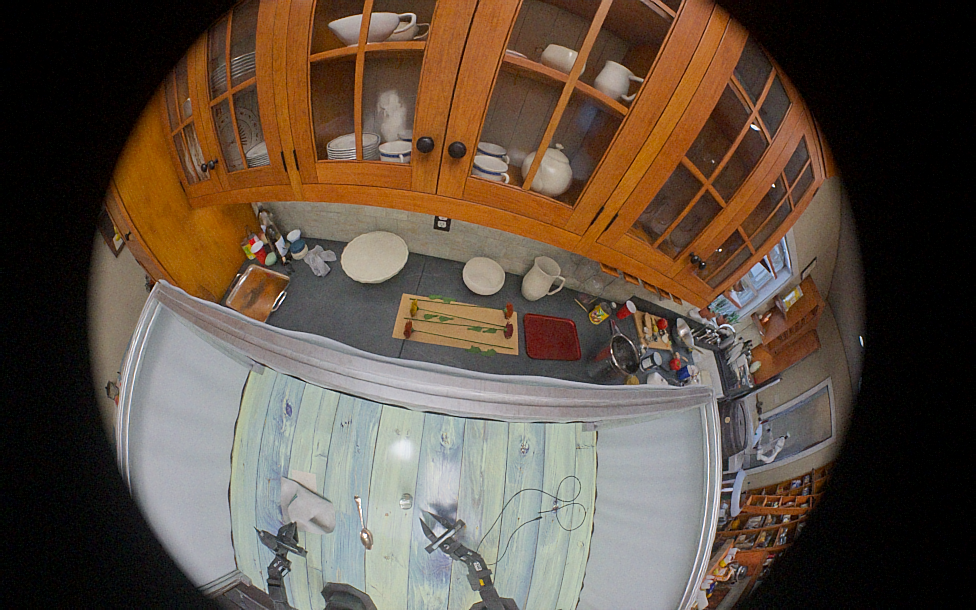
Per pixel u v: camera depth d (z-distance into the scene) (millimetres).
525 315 975
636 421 572
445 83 234
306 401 609
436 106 271
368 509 488
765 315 975
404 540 456
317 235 923
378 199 442
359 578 314
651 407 283
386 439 632
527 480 654
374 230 910
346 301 820
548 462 701
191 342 277
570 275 1065
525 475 663
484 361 836
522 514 580
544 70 200
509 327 866
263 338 202
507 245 948
